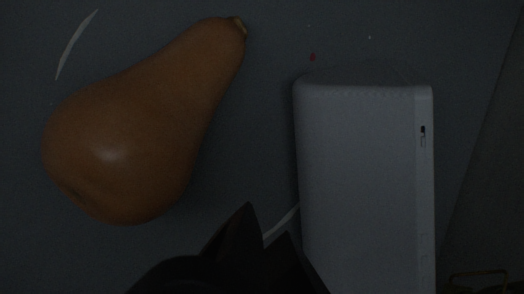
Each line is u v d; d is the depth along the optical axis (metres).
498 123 0.454
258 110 0.380
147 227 0.366
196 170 0.371
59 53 0.326
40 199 0.337
